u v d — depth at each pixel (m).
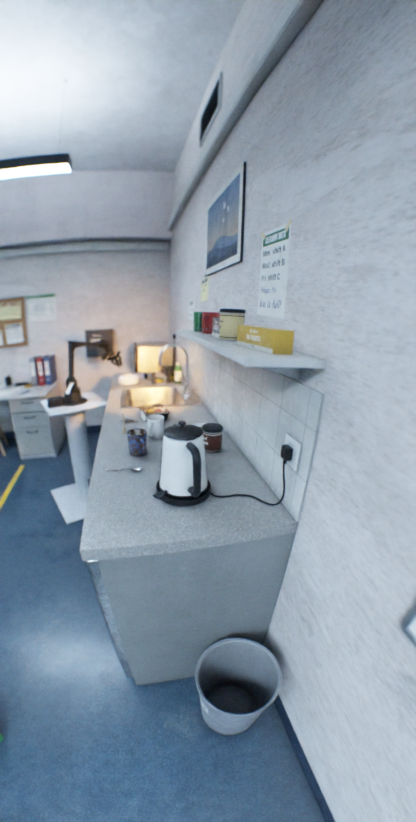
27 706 0.898
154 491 0.982
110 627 0.897
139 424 1.538
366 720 0.498
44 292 2.917
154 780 0.710
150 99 1.342
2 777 0.602
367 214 0.460
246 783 0.708
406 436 0.464
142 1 0.579
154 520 0.844
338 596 0.660
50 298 2.960
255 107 0.763
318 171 0.560
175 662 1.049
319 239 0.623
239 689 1.082
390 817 0.337
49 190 2.351
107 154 2.077
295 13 0.357
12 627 1.251
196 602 0.898
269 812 0.601
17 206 2.328
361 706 0.525
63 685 1.027
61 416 3.421
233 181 1.052
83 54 0.857
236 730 0.851
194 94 1.305
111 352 2.267
